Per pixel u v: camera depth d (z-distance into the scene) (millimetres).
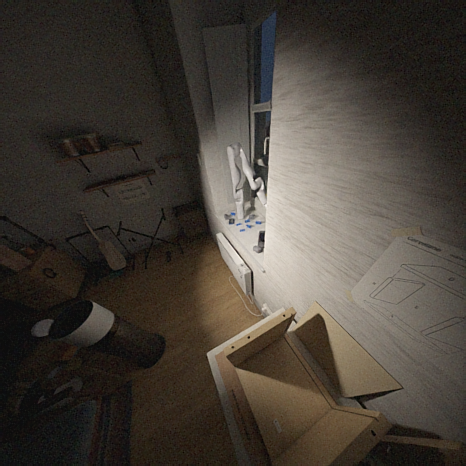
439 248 279
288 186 563
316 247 557
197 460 1017
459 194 237
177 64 1068
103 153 1666
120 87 1597
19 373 1556
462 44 192
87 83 1493
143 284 2213
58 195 1891
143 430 1150
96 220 2237
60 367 1102
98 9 1295
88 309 913
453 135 222
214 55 923
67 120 1575
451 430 385
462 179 230
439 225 268
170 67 1226
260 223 1531
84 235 2287
